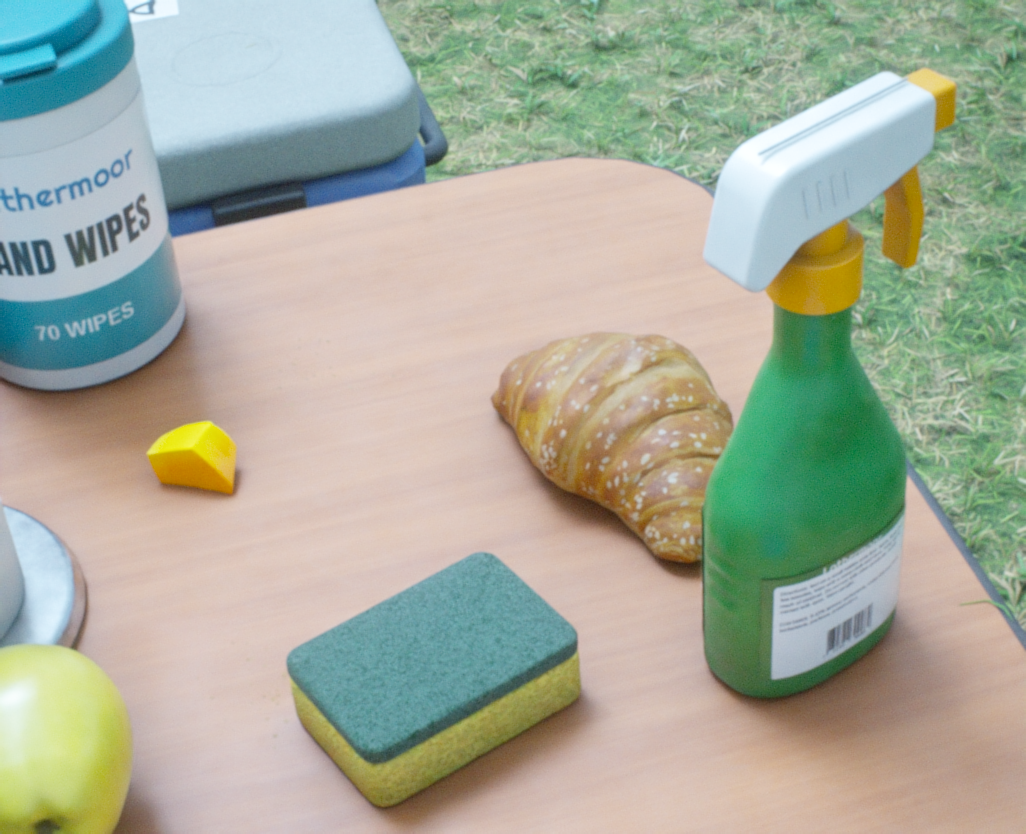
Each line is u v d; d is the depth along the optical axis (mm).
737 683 701
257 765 698
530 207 985
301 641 748
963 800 658
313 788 687
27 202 821
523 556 777
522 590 715
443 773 684
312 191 1200
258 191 1185
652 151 2464
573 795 676
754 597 669
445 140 1358
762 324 890
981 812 653
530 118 2555
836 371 634
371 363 889
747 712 701
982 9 2727
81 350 873
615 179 1000
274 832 672
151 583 781
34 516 820
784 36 2693
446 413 855
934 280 2192
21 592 757
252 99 1187
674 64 2628
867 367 2072
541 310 912
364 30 1251
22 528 795
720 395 850
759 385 647
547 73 2630
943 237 2261
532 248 954
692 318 897
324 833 670
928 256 2232
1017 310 2135
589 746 694
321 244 972
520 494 808
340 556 785
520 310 913
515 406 811
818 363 630
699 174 2393
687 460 765
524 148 2494
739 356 872
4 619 741
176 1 1312
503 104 2591
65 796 618
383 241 970
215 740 709
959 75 2573
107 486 832
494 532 790
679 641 732
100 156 826
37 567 775
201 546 797
